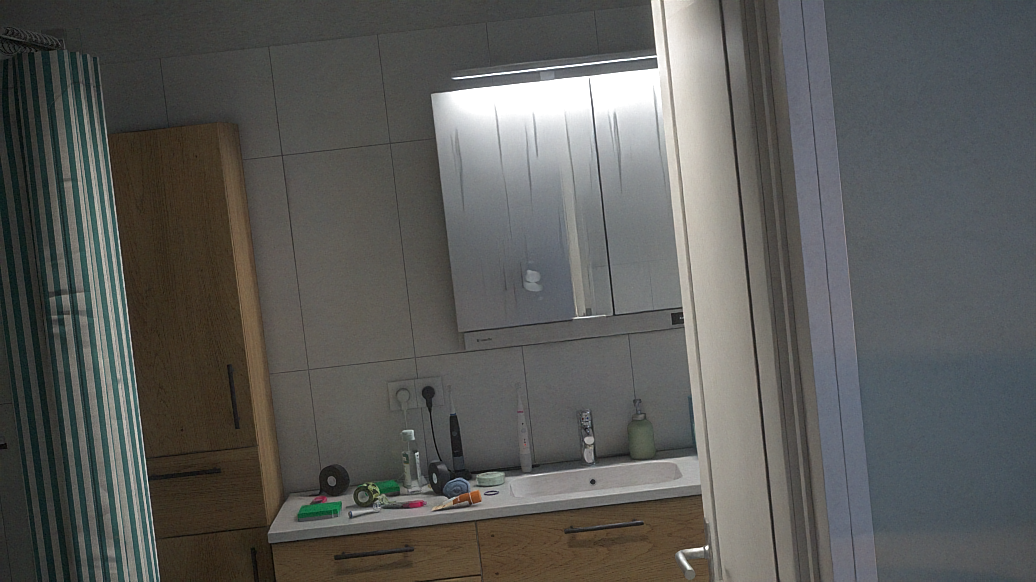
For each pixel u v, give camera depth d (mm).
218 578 4395
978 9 1734
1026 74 1741
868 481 1774
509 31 4643
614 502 4258
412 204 4679
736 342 2234
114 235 2951
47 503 2799
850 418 1763
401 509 4350
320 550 4265
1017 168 1749
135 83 4633
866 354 1762
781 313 1916
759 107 1895
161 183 4303
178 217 4311
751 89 1893
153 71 4632
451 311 4707
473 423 4736
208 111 4644
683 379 4738
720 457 2558
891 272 1756
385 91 4650
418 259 4692
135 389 2983
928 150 1745
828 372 1758
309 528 4249
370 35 4636
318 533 4249
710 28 2148
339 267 4689
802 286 1765
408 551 4227
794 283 1811
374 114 4655
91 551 2763
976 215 1752
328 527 4248
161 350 4340
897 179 1747
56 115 2710
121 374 2896
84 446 2751
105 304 2817
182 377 4347
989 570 1786
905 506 1778
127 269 4320
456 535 4269
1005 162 1748
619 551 4282
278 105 4647
